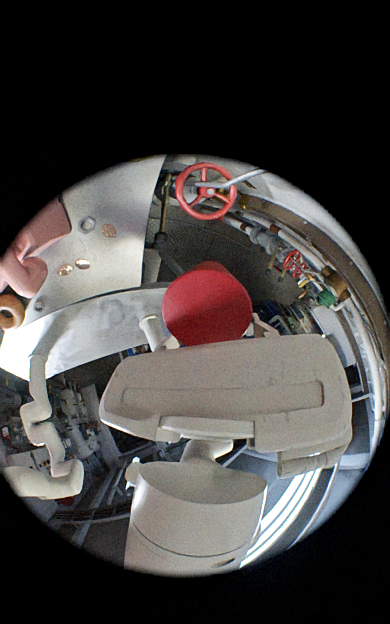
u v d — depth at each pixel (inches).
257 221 9.24
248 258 45.58
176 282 2.99
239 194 6.12
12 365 9.01
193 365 3.25
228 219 15.87
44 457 23.68
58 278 5.08
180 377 3.20
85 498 33.45
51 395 47.31
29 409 9.20
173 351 3.90
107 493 41.76
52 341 13.80
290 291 102.64
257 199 4.54
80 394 86.54
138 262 8.24
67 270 5.03
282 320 84.91
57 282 5.29
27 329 8.38
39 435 9.22
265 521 7.75
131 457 92.03
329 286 6.30
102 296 13.73
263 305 118.38
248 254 42.75
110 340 23.82
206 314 3.62
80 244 4.08
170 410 2.85
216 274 2.60
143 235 5.99
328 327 24.78
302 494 8.36
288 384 2.03
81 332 16.96
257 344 2.82
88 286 7.67
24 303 3.98
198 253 37.47
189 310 3.63
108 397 3.61
